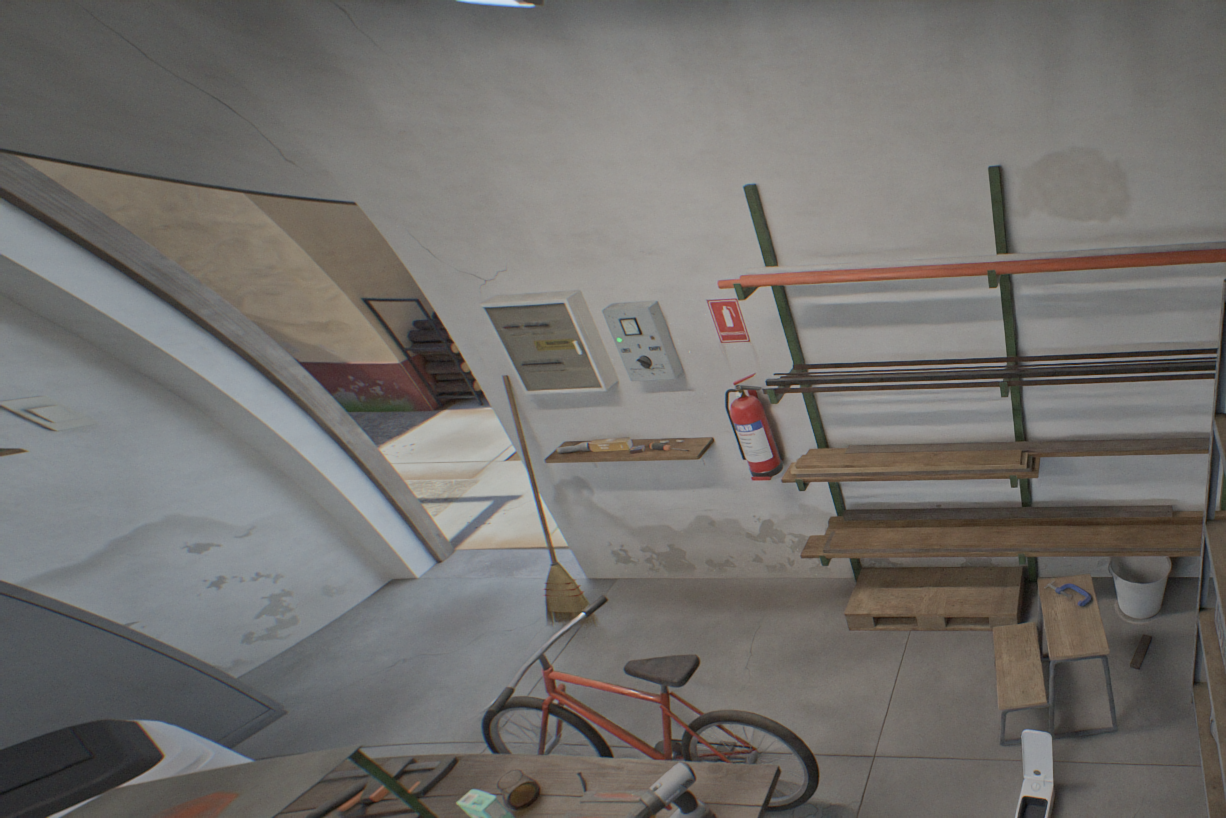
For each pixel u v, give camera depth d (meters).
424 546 4.366
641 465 3.668
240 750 3.440
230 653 3.786
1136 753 2.949
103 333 3.507
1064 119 2.580
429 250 3.097
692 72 2.598
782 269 2.815
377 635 3.942
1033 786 2.790
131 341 3.517
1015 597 3.572
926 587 3.689
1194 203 2.703
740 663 3.542
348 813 2.188
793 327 3.126
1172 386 3.143
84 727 2.833
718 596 3.960
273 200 5.468
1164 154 2.616
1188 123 2.550
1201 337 3.002
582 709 2.726
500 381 3.451
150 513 3.603
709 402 3.412
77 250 3.441
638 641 3.726
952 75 2.531
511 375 3.426
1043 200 2.746
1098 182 2.692
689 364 3.303
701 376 3.334
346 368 6.095
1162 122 2.556
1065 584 3.031
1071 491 3.516
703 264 3.020
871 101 2.603
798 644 3.612
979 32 2.447
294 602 3.946
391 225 3.053
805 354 3.219
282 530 3.902
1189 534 3.286
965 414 3.320
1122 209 2.738
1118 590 3.508
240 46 2.775
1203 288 2.884
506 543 4.540
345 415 3.952
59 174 5.480
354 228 5.819
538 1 1.503
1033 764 2.784
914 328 3.097
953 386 2.888
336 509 4.041
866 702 3.280
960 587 3.666
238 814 1.770
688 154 2.766
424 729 3.375
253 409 3.698
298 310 5.838
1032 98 2.551
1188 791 2.795
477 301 3.214
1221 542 2.486
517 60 2.639
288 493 3.921
